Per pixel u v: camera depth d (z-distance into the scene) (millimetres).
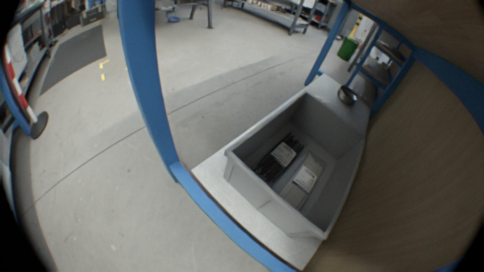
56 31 1098
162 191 548
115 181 495
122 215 417
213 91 1015
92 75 841
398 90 818
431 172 216
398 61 788
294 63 1593
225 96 1008
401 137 502
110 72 911
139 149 634
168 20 1736
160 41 1348
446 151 186
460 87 138
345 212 537
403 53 1038
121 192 477
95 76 844
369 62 1153
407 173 330
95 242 273
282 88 1216
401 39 628
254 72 1277
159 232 433
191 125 804
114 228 364
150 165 604
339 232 449
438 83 333
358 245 299
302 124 653
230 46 1522
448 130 206
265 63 1429
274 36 2072
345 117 826
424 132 341
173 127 767
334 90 1003
